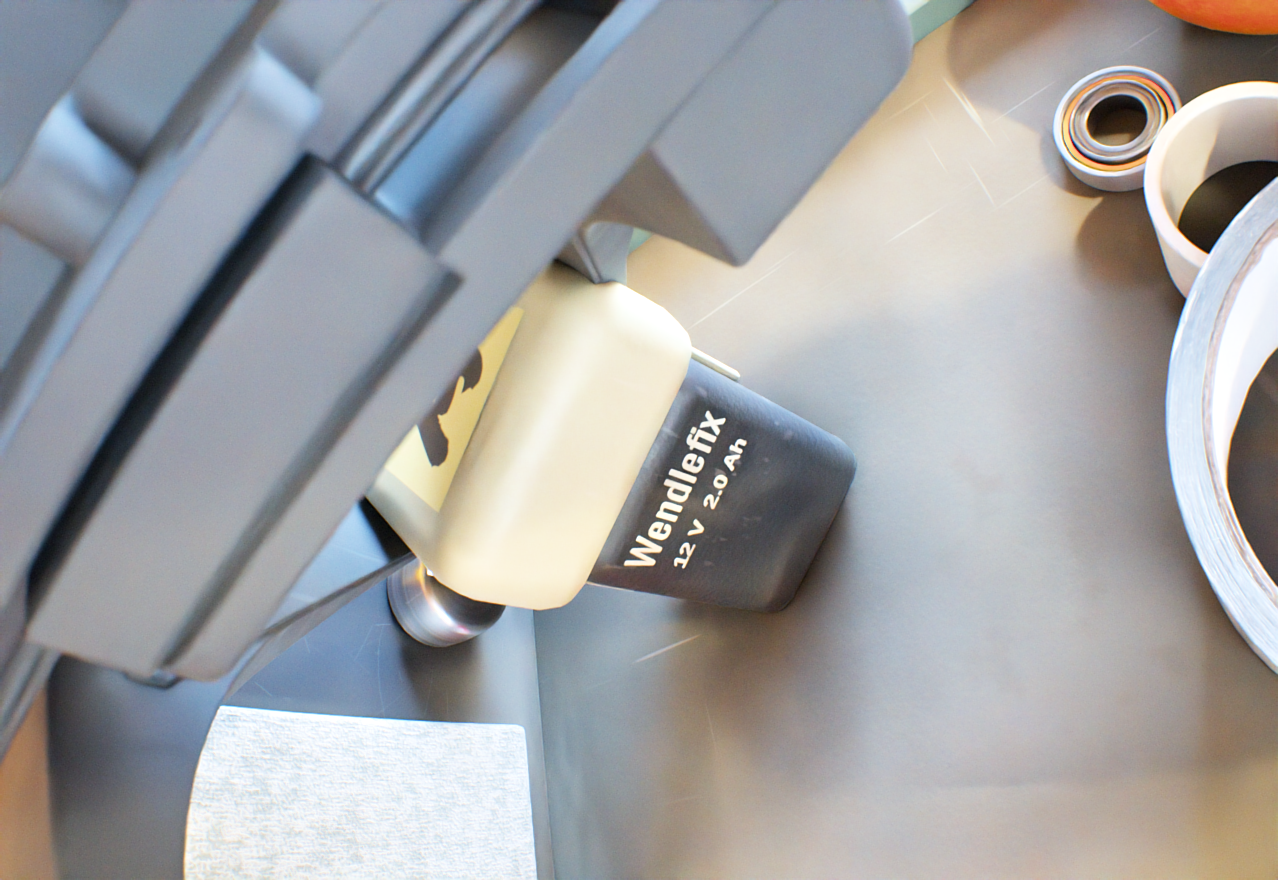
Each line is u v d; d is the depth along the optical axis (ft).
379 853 0.512
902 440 0.607
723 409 0.486
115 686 0.227
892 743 0.540
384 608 0.611
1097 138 0.552
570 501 0.410
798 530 0.582
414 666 0.610
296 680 0.529
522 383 0.390
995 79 0.628
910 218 0.654
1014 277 0.576
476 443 0.398
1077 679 0.468
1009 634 0.508
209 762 0.451
